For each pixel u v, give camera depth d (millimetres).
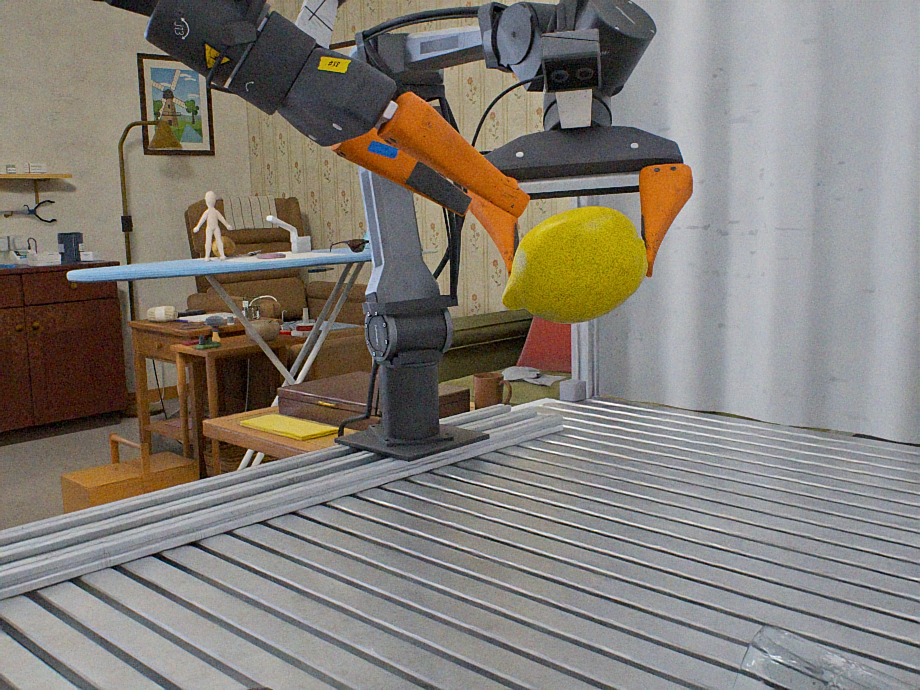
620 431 1233
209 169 5447
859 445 1148
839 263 1181
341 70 532
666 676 622
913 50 1088
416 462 1063
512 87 786
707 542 844
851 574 767
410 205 1109
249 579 787
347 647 674
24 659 659
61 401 4555
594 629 683
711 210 1288
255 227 4856
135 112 5113
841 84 1150
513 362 3854
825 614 698
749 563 794
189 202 5380
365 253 3315
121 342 4741
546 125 782
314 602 739
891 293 1141
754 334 1269
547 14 831
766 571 777
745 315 1278
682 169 717
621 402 1398
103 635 694
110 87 5007
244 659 651
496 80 4214
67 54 4838
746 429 1227
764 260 1243
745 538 858
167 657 657
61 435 4619
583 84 733
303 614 719
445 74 4426
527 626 703
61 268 4489
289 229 3345
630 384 1406
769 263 1236
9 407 4390
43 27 4745
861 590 737
